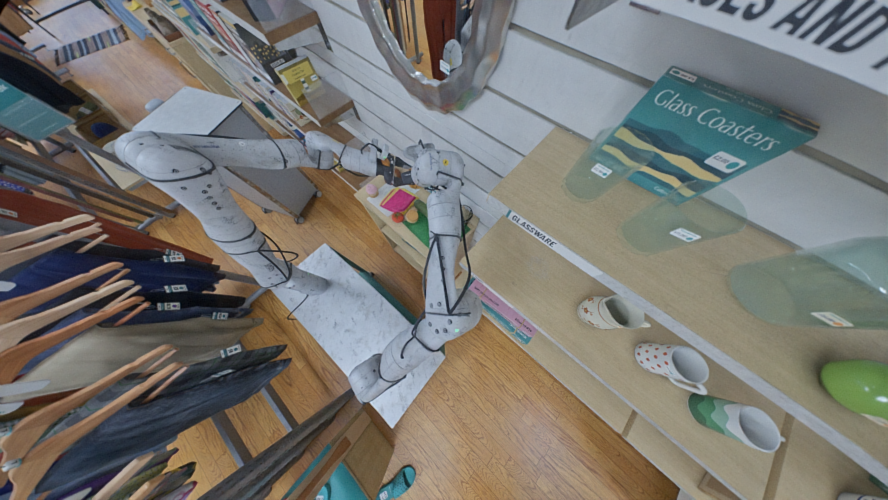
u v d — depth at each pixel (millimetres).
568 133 394
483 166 628
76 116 1873
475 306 367
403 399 806
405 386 821
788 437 490
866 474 464
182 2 958
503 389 1440
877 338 266
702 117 252
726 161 265
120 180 1666
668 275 294
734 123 240
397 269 1751
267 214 1946
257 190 1448
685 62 256
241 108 1223
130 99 2525
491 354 1517
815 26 77
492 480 1275
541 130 430
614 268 297
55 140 2100
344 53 693
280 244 1835
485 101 468
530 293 603
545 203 337
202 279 997
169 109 1183
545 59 343
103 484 755
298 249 1818
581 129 380
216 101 1208
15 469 383
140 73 2708
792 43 82
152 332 651
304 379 1462
